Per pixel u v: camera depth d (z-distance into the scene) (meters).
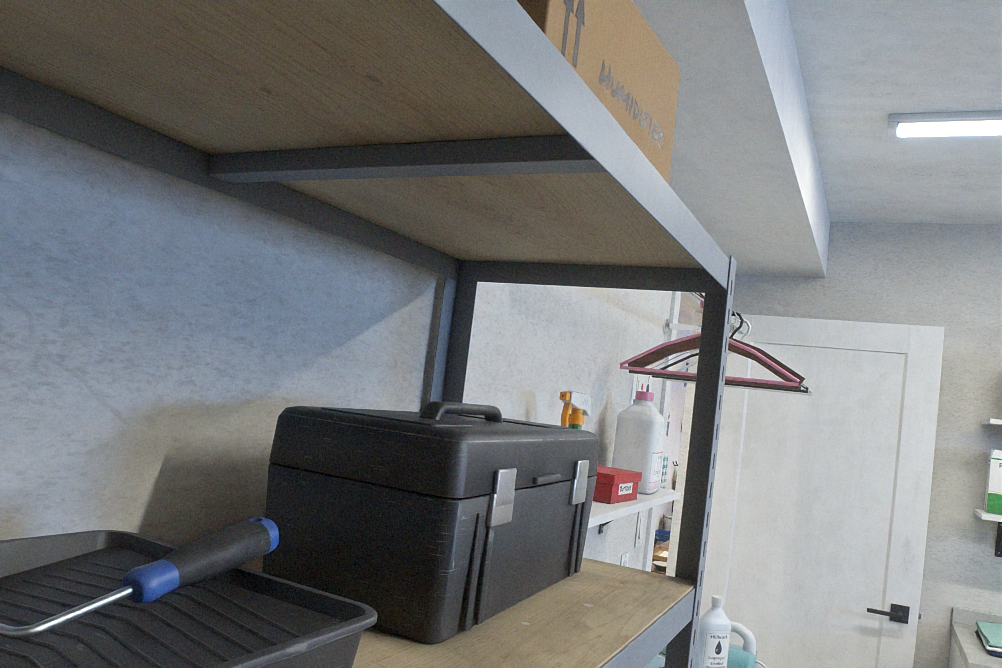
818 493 2.998
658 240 0.880
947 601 2.862
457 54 0.448
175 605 0.491
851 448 2.963
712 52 1.335
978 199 2.670
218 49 0.480
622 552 2.180
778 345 3.134
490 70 0.466
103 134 0.633
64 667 0.403
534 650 0.635
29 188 0.597
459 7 0.340
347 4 0.401
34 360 0.613
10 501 0.602
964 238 2.983
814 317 3.208
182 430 0.755
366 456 0.653
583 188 0.703
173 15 0.437
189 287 0.750
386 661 0.569
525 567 0.774
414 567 0.624
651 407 1.879
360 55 0.466
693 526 0.985
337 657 0.453
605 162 0.527
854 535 2.921
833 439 2.997
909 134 2.074
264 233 0.836
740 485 3.136
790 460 3.060
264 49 0.472
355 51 0.460
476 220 0.893
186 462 0.763
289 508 0.682
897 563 2.834
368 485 0.648
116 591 0.459
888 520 2.873
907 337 2.911
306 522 0.673
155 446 0.728
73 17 0.452
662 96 0.920
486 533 0.672
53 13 0.449
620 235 0.879
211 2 0.415
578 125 0.478
